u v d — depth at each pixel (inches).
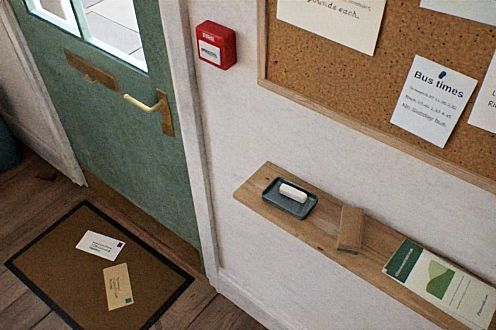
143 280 82.89
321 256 53.16
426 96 30.83
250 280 71.11
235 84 44.59
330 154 41.63
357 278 50.96
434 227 38.56
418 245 40.70
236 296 76.83
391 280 38.42
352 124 36.58
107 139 76.48
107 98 65.88
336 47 33.52
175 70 48.52
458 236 37.39
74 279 83.45
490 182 31.47
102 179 89.58
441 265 38.41
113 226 91.42
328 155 41.89
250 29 38.83
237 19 39.13
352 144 39.04
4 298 81.64
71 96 74.91
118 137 71.82
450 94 29.65
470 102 29.25
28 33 70.52
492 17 25.01
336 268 52.58
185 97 50.40
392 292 37.75
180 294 80.89
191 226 73.95
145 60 52.94
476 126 29.97
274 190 45.40
